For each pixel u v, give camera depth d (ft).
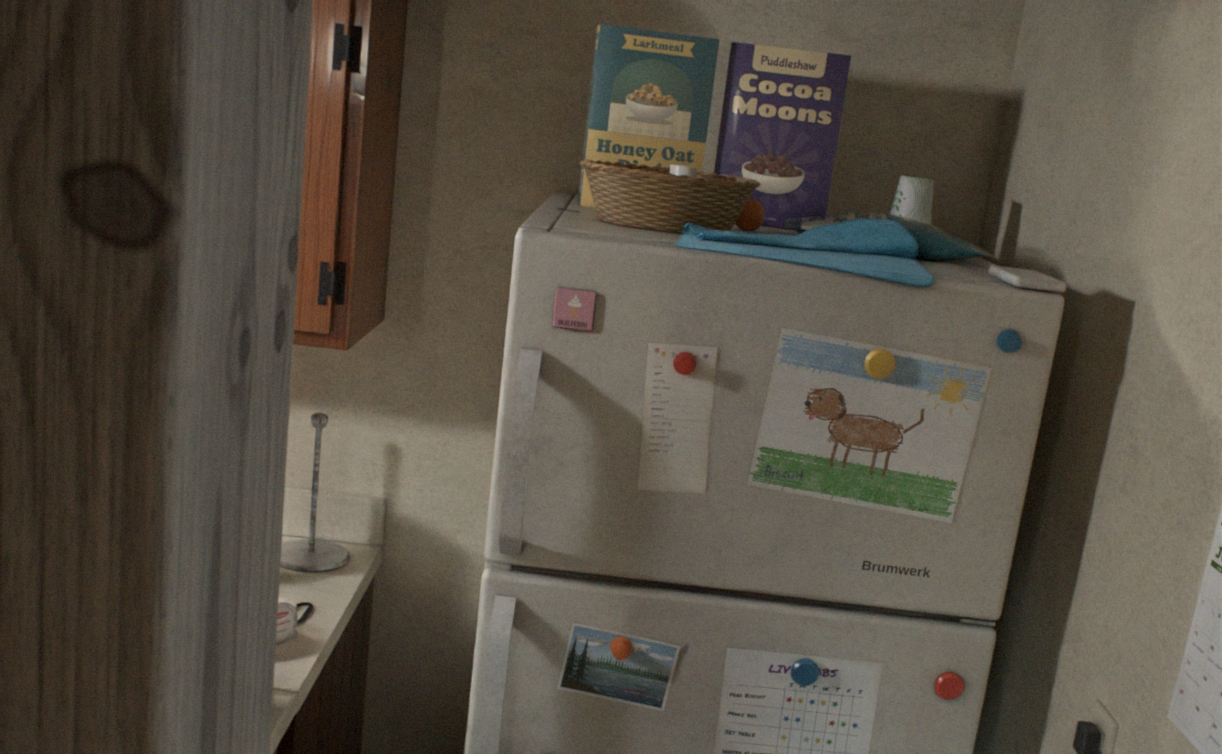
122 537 1.463
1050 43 6.617
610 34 6.315
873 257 5.545
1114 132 5.597
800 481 5.247
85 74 1.340
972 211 7.426
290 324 1.885
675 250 5.044
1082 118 6.016
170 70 1.339
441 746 8.295
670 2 7.173
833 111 6.453
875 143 7.342
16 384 1.421
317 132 6.321
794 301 5.071
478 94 7.308
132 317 1.401
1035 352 5.106
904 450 5.210
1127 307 5.232
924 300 5.063
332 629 6.643
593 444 5.224
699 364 5.137
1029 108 6.840
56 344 1.410
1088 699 5.160
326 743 7.025
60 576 1.475
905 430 5.190
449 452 7.820
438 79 7.292
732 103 6.497
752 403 5.173
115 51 1.334
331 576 7.343
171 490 1.457
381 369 7.702
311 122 6.310
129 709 1.514
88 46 1.333
